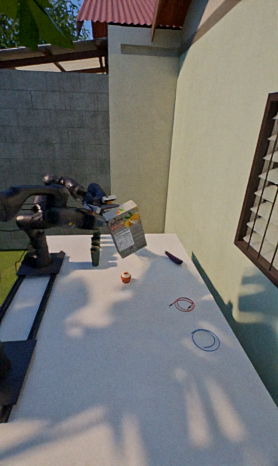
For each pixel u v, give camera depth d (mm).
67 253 1971
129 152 3268
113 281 1646
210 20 1945
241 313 1540
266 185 1413
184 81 2656
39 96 2890
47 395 959
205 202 2109
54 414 898
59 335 1225
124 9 3237
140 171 3394
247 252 1460
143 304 1448
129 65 2836
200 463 780
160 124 3149
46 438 830
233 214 1623
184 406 935
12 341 1143
